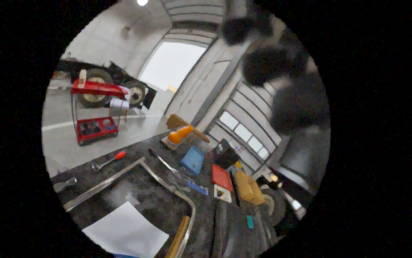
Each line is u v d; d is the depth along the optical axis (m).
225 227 0.109
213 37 1.926
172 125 2.620
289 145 0.819
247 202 0.307
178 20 1.729
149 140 0.408
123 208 0.090
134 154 0.272
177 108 3.396
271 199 0.536
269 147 2.198
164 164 0.332
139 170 0.230
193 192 0.271
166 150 0.428
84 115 0.678
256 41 1.115
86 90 0.280
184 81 3.031
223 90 2.604
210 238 0.084
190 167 0.411
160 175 0.269
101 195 0.074
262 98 1.992
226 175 0.529
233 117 2.653
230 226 0.111
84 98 0.626
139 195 0.154
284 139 1.017
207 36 1.959
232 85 2.427
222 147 0.700
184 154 0.496
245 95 2.253
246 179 0.575
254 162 2.569
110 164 0.165
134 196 0.142
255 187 0.473
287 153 0.801
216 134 3.006
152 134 1.887
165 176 0.278
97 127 0.679
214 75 2.570
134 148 0.296
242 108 2.421
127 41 2.570
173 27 2.177
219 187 0.362
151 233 0.067
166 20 1.764
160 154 0.372
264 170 2.348
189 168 0.374
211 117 2.992
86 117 0.707
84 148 0.446
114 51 2.457
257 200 0.291
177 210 0.169
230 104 2.592
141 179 0.206
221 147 0.723
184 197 0.198
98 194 0.069
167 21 1.869
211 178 0.417
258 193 0.386
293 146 0.677
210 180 0.387
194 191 0.278
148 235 0.058
